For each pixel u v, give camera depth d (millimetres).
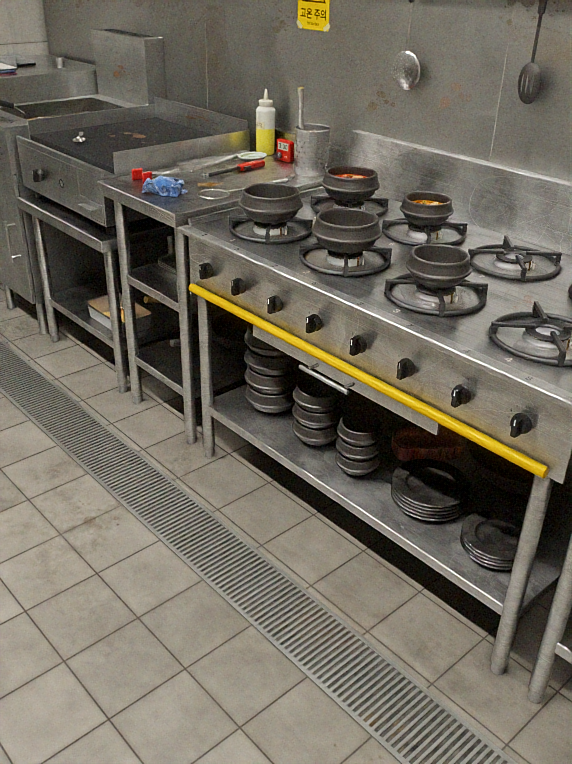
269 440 2199
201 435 2566
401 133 2278
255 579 1994
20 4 3544
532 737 1615
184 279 2220
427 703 1683
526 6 1867
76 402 2728
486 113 2044
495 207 2082
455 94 2096
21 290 3116
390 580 2003
